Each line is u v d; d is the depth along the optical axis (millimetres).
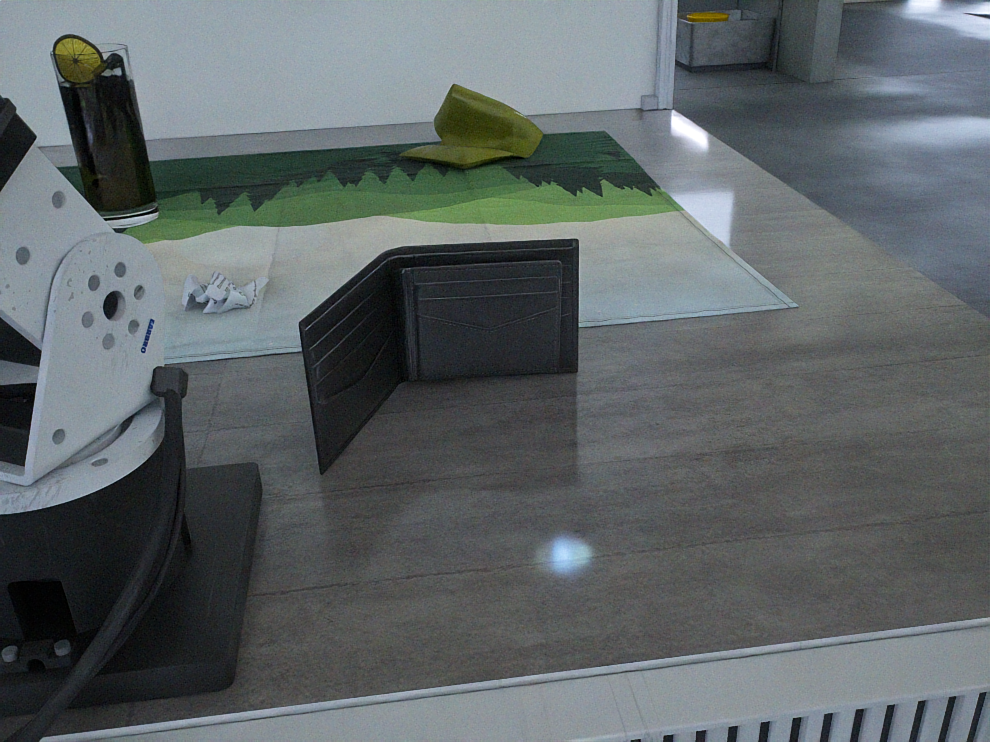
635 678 365
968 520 442
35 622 379
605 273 739
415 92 1238
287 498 479
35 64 1162
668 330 643
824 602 396
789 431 519
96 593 370
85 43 835
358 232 851
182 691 361
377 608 402
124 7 1147
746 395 557
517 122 1066
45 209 332
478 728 346
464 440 523
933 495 461
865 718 358
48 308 338
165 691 359
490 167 1032
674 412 542
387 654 378
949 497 459
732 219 849
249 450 522
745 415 537
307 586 417
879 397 550
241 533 428
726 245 789
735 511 455
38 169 327
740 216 856
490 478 488
